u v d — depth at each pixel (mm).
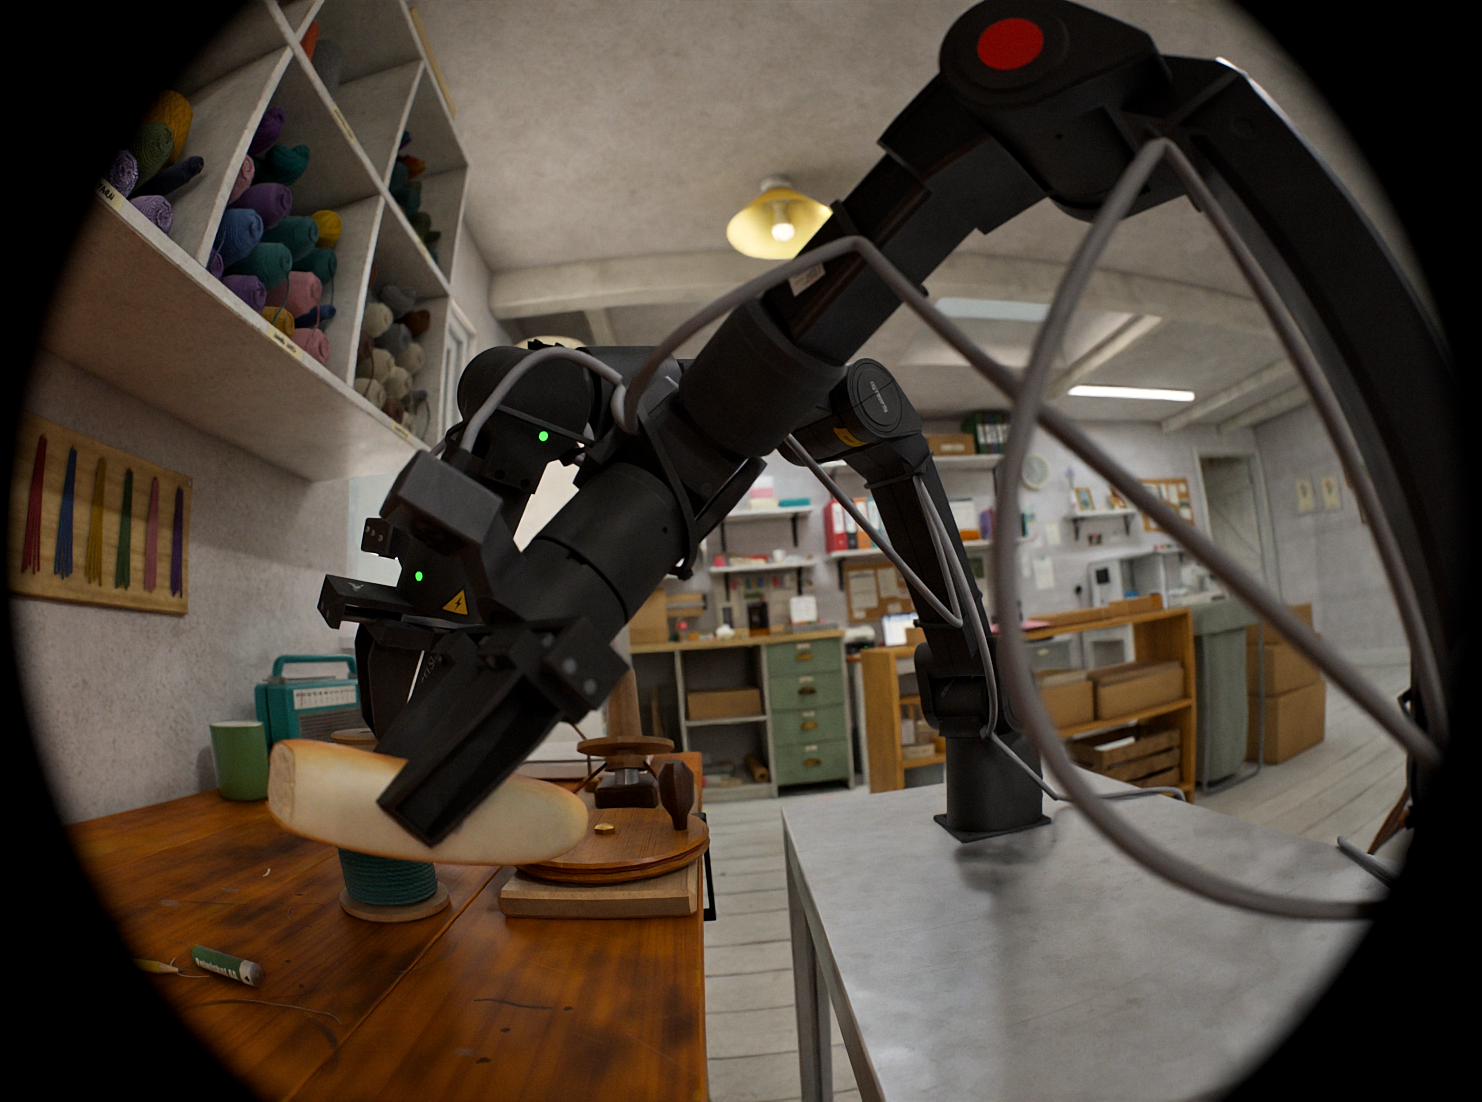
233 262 493
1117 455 4589
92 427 447
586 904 369
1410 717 113
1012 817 532
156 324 408
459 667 277
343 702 836
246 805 562
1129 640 3732
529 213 1863
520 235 1977
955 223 239
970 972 292
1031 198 228
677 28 1178
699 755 986
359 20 639
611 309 2608
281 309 561
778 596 4291
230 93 399
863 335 282
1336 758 1912
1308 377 108
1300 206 115
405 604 336
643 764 616
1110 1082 161
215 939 242
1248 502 4844
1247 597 109
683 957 314
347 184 692
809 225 1902
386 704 345
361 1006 222
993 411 4340
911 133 215
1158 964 239
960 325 3503
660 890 377
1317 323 125
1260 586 108
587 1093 182
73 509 411
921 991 282
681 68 1321
